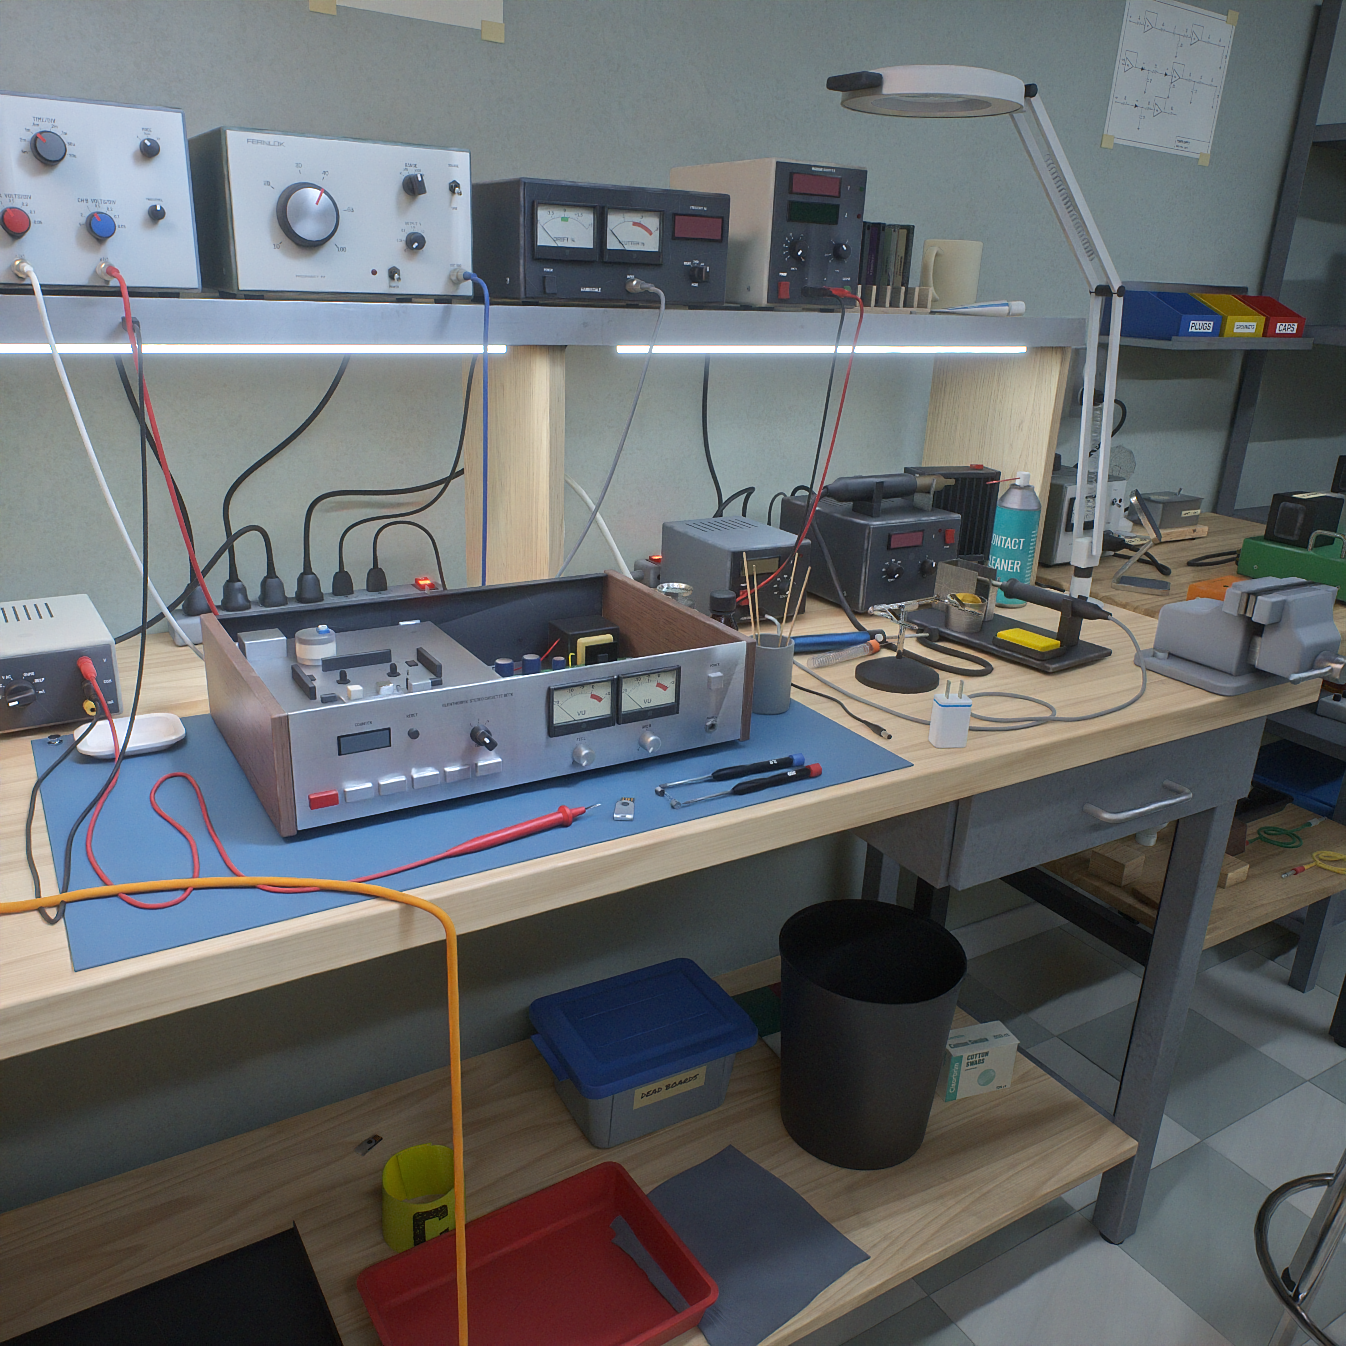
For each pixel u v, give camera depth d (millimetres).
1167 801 1188
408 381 1361
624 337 1159
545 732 918
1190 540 1992
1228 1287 1589
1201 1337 1510
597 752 951
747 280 1273
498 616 1163
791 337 1266
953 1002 1441
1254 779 2331
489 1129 1541
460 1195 848
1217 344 1896
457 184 1034
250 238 961
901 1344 1482
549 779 960
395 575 1430
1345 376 2388
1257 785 2122
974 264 1568
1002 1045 1623
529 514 1238
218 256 1004
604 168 1405
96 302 908
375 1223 1384
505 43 1298
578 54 1345
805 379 1665
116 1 1098
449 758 879
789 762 998
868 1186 1473
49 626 1037
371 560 1407
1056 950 2373
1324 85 1986
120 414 1212
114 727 950
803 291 1266
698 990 1626
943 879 1121
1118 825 1219
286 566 1355
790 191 1219
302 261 988
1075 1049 2069
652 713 962
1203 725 1226
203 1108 1525
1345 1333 1526
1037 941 2402
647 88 1402
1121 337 1914
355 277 1015
